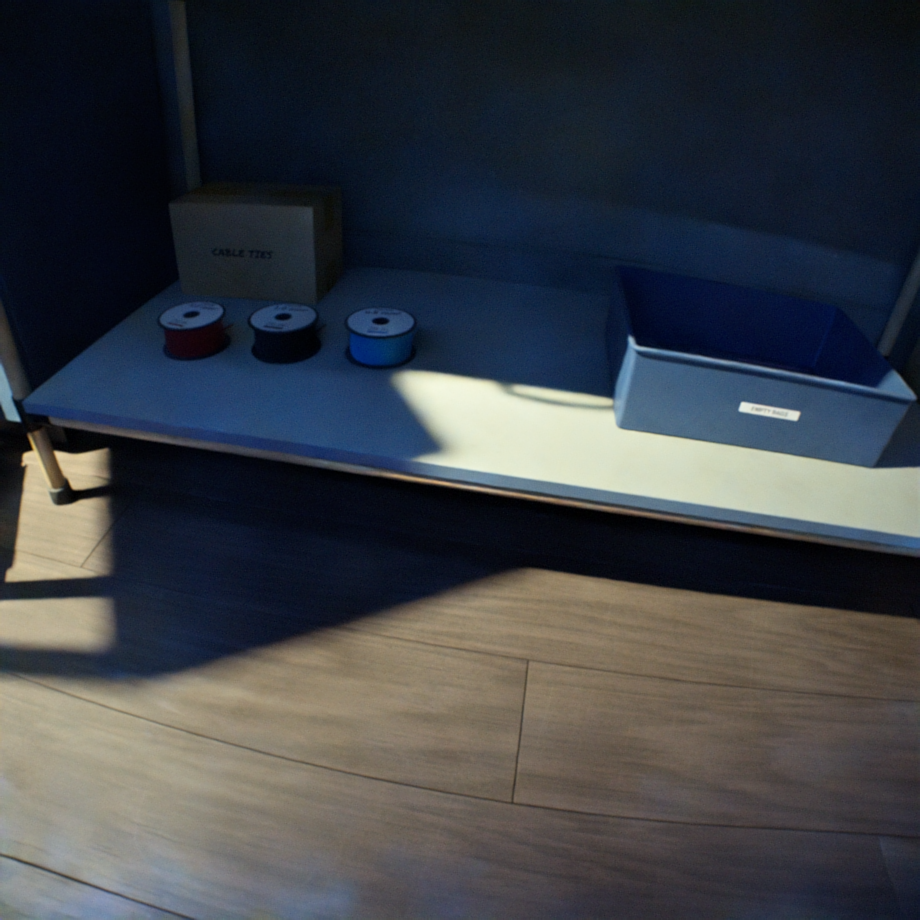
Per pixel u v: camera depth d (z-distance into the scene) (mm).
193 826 537
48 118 776
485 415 781
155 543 832
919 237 968
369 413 767
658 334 980
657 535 918
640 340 981
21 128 733
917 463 773
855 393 687
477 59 934
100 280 992
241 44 959
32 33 711
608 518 941
